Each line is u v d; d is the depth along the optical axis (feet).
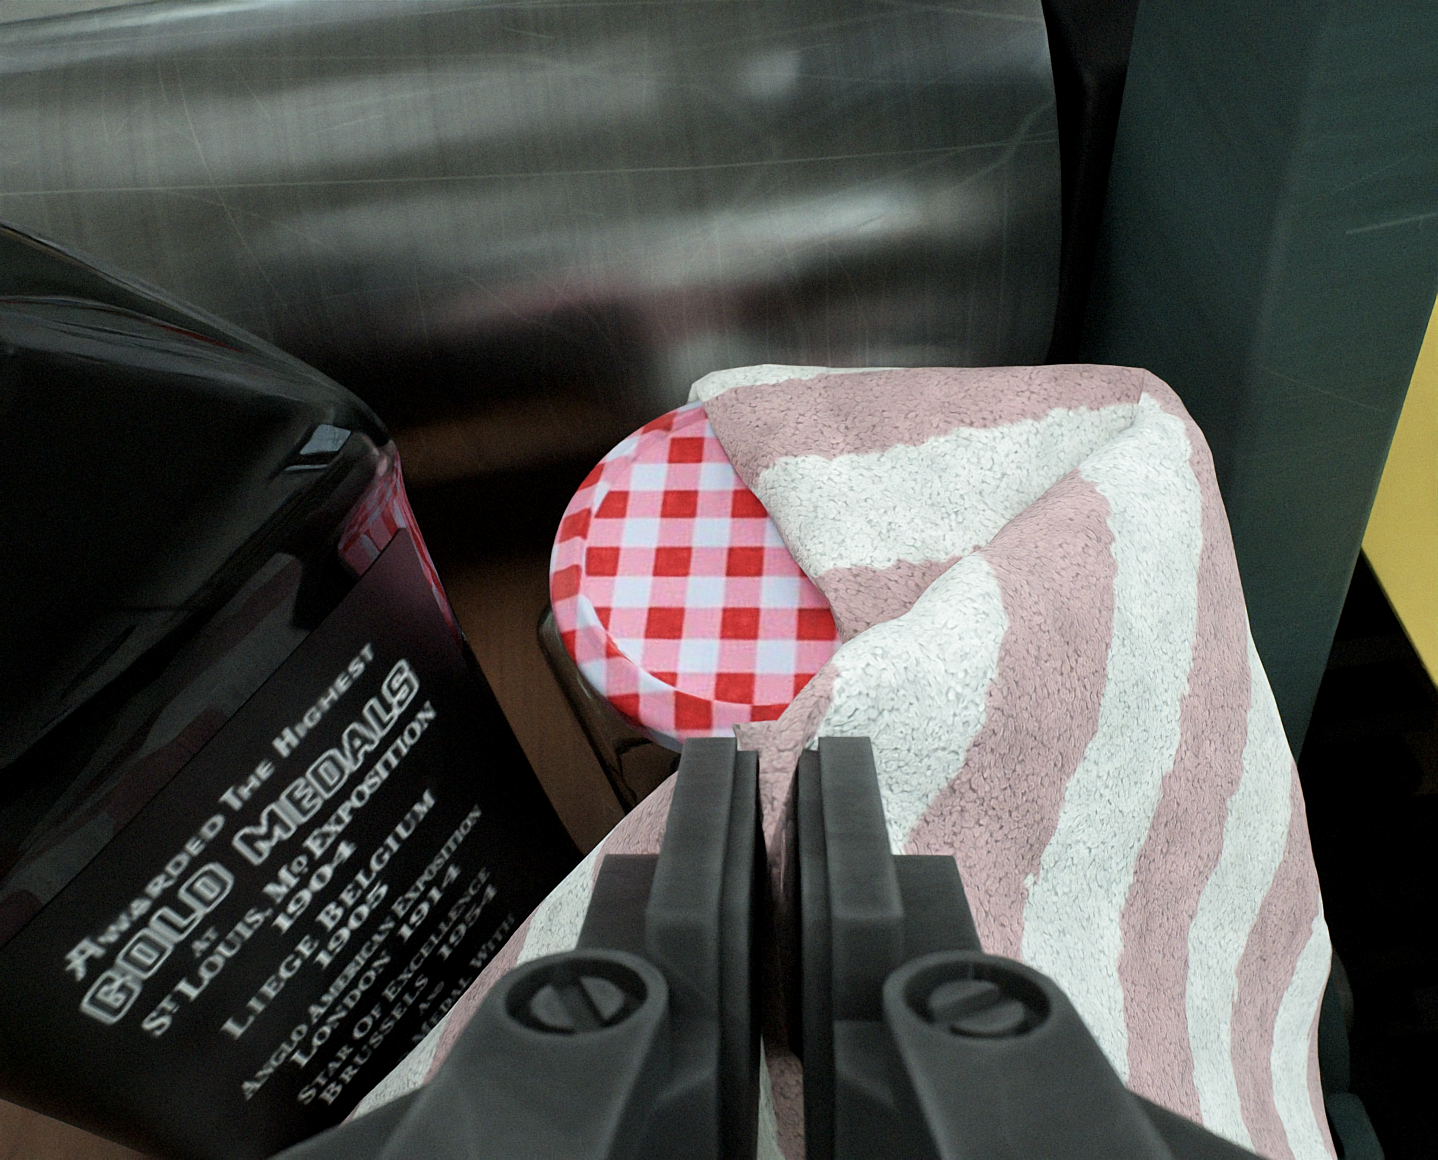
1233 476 0.726
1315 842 1.085
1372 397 0.692
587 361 0.871
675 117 0.812
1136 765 0.545
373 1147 0.257
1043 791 0.497
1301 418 0.697
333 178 0.817
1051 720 0.494
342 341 0.847
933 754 0.452
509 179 0.816
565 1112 0.237
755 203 0.822
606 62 0.817
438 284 0.832
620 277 0.837
